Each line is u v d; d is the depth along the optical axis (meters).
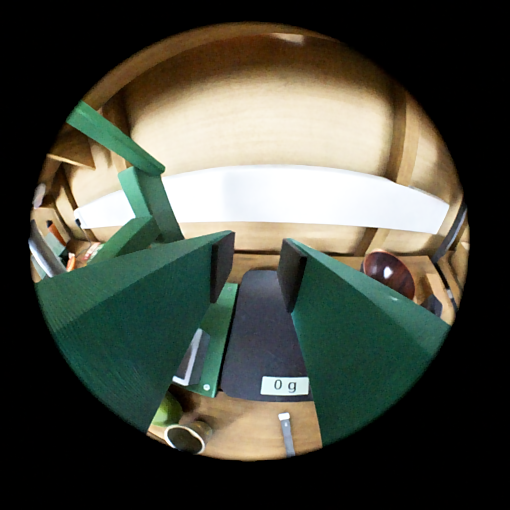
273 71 0.124
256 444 0.058
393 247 0.302
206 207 0.266
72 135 0.103
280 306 0.213
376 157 0.180
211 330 0.195
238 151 0.229
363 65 0.064
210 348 0.172
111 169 0.261
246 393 0.117
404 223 0.205
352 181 0.188
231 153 0.233
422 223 0.187
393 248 0.304
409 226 0.205
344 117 0.153
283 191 0.225
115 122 0.151
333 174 0.189
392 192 0.176
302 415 0.090
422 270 0.210
